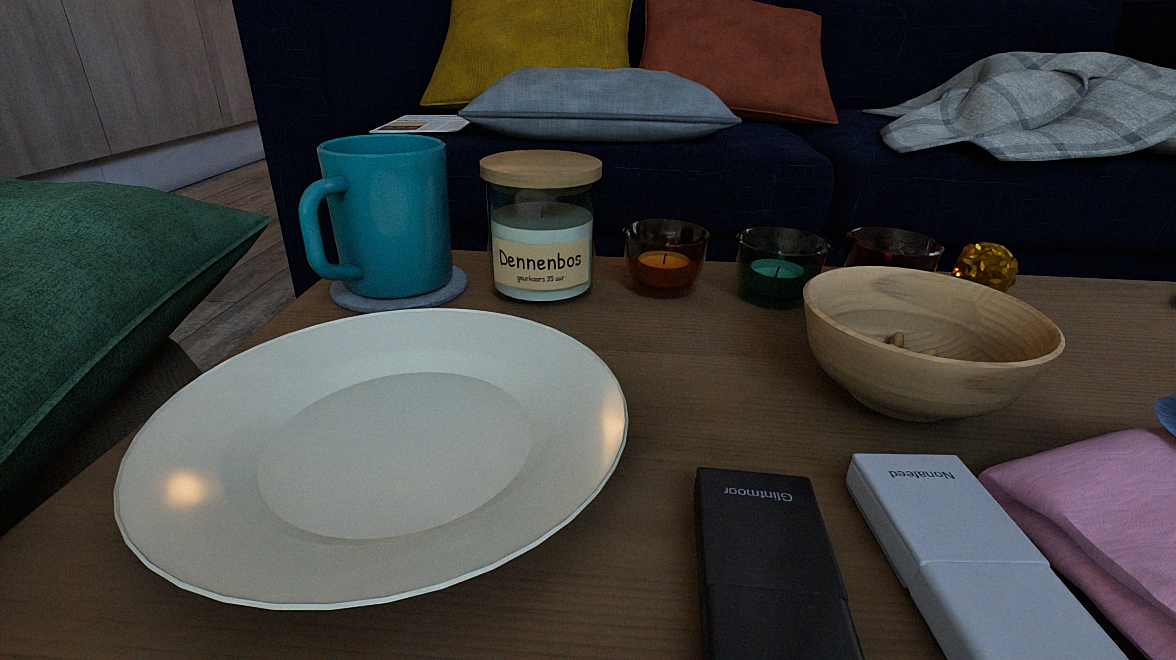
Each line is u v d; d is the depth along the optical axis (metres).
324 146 0.380
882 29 1.371
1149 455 0.221
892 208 0.920
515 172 0.363
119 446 0.264
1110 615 0.188
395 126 1.003
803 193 0.921
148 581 0.201
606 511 0.235
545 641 0.185
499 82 0.934
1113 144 0.873
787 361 0.345
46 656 0.177
